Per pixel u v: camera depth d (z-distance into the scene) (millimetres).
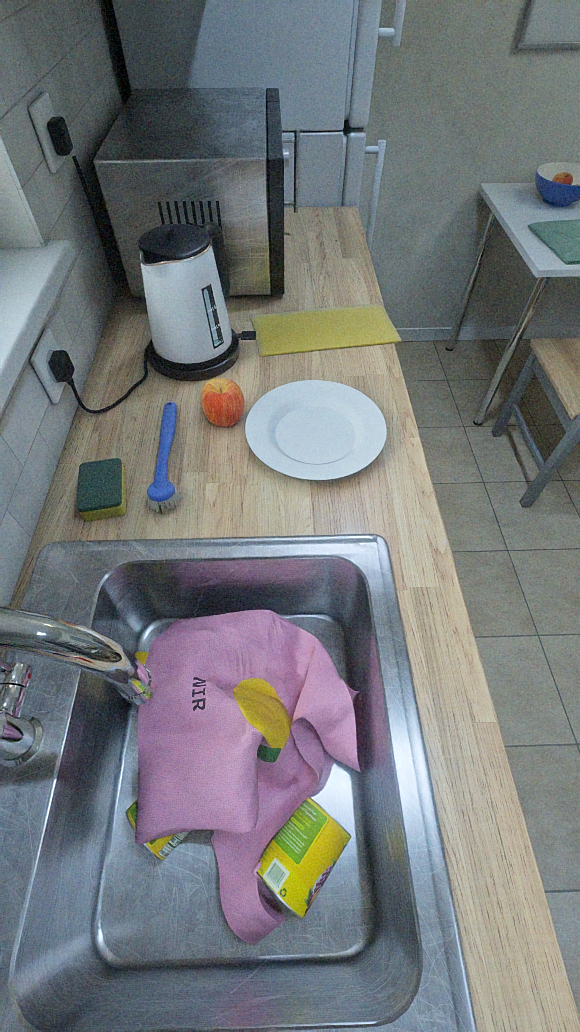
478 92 1660
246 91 1069
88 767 573
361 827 616
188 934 555
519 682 1444
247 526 692
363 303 1041
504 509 1830
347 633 755
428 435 2069
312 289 1076
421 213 1978
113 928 558
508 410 1933
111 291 1038
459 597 623
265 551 664
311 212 1315
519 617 1568
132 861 596
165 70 1101
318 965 527
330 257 1164
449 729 528
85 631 274
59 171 797
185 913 566
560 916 1123
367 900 572
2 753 474
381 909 542
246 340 962
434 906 437
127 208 889
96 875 575
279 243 949
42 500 712
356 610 693
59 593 627
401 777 499
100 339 967
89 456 775
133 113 978
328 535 677
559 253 1519
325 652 684
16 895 443
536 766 1309
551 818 1238
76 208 863
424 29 1526
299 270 1127
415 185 1892
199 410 839
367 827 611
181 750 565
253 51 1079
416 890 444
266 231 929
